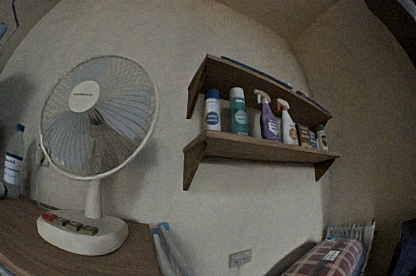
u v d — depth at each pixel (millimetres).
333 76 1077
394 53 361
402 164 384
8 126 274
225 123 737
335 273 267
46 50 432
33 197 291
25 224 115
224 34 1001
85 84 247
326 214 920
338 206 888
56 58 460
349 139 917
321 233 838
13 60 292
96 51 568
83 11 582
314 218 836
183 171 583
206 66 545
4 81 256
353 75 857
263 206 686
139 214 472
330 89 1122
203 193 592
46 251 93
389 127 538
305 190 858
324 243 544
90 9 608
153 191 519
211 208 584
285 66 1252
